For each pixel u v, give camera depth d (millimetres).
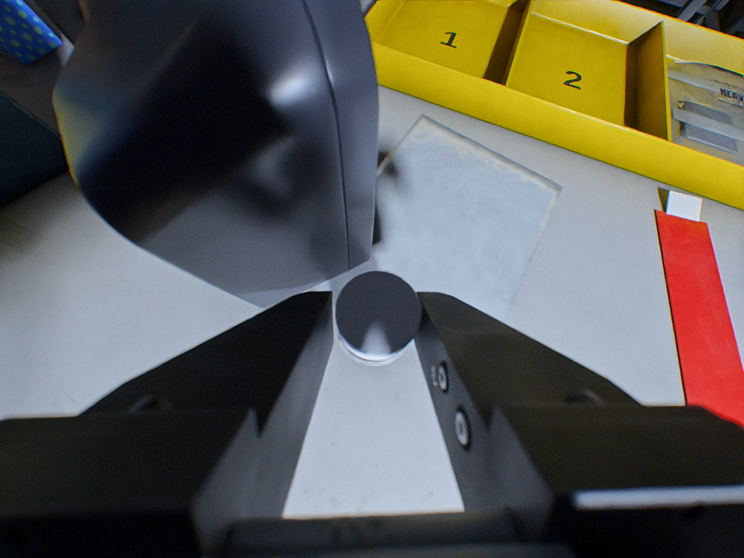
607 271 199
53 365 147
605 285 194
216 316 164
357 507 136
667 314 190
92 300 161
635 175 237
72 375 146
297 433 58
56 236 173
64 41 237
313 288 175
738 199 223
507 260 195
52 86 217
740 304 198
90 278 165
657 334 184
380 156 220
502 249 198
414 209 204
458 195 212
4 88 213
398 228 197
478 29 290
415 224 199
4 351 147
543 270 194
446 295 104
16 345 149
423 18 289
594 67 283
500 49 280
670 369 176
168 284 168
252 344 65
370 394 155
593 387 52
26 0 252
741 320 193
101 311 159
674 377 174
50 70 223
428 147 228
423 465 145
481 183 219
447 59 267
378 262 185
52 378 145
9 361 146
